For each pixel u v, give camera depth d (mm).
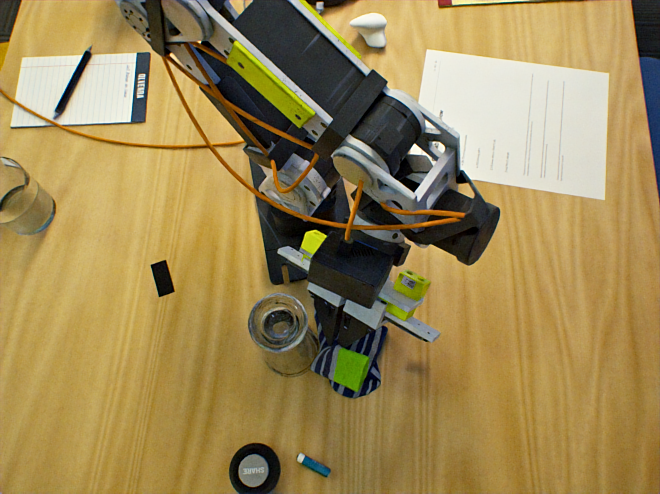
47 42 891
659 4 1798
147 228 778
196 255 763
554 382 694
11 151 825
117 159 816
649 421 676
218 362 713
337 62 457
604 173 789
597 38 867
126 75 860
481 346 711
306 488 660
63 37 894
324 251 499
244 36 432
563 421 678
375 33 849
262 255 760
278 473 653
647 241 753
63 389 706
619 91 834
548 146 805
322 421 685
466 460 666
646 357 702
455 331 718
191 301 741
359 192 471
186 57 516
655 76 1151
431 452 670
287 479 664
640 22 1776
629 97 830
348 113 453
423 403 689
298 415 688
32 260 766
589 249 752
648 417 678
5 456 681
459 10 892
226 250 764
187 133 828
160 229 777
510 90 839
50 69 867
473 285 739
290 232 745
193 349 719
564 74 845
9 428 692
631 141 805
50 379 711
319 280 503
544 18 883
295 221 713
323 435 679
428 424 681
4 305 746
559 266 744
